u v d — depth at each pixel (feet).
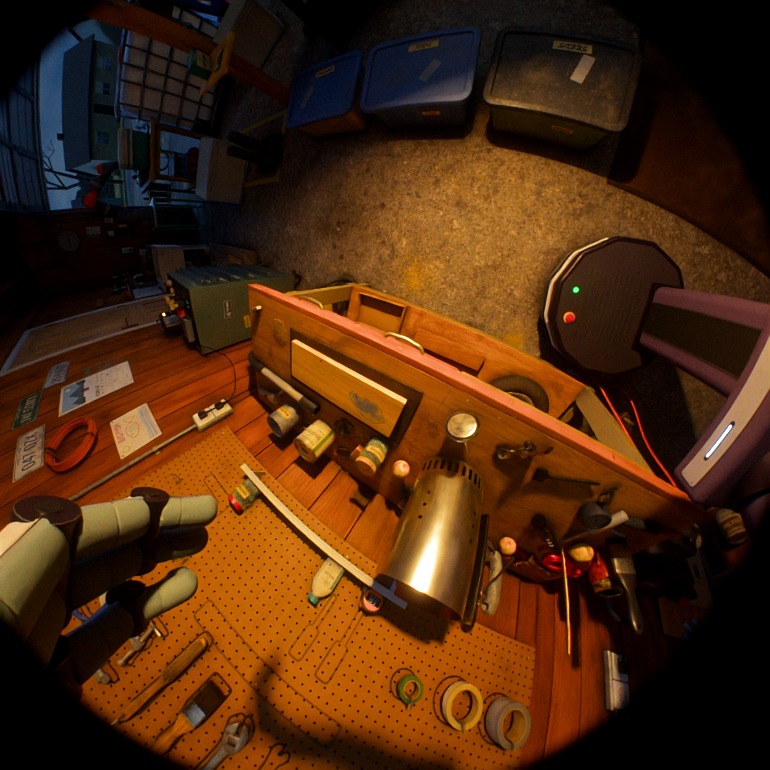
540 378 2.512
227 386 3.339
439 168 2.751
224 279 3.882
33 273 3.481
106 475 1.468
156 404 2.565
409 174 3.060
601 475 0.806
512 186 2.279
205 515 0.188
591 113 0.887
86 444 1.460
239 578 1.208
